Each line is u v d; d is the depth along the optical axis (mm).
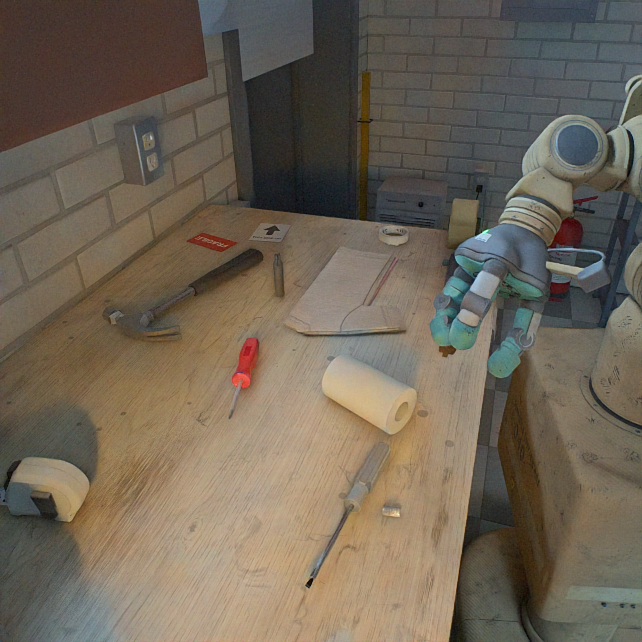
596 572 691
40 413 712
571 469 663
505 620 1097
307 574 517
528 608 1076
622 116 605
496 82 2372
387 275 1004
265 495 596
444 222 2788
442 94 2471
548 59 2263
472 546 1246
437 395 728
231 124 1379
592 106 2298
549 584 727
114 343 843
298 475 619
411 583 507
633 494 617
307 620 479
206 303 938
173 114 1148
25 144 801
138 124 970
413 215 2524
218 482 612
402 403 672
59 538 553
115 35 531
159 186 1141
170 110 1134
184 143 1203
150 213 1130
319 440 664
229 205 1436
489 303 523
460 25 2302
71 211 916
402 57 2443
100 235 995
